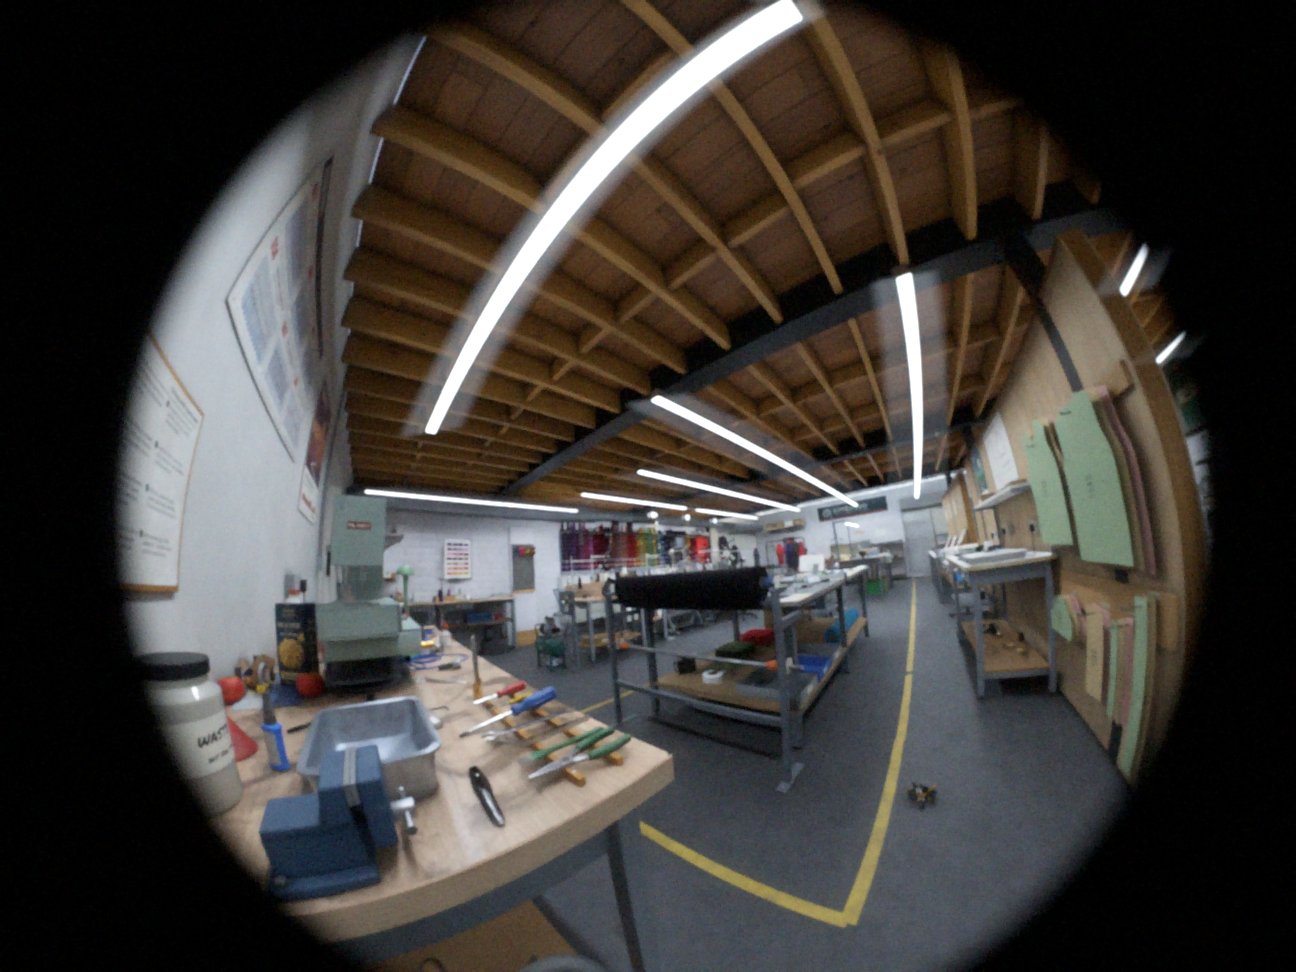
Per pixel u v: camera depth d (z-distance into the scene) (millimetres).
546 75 522
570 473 4377
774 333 1751
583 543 6248
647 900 328
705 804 1189
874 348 2207
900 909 481
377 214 762
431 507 4044
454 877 167
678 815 1131
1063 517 997
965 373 2460
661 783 355
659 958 302
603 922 610
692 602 1771
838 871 701
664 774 362
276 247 346
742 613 5922
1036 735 940
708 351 2187
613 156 640
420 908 135
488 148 762
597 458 3833
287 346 608
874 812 927
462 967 303
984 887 415
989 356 2050
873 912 505
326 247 635
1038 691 1270
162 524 192
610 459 3990
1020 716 1140
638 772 343
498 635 4375
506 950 381
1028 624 1796
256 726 289
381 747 343
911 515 8478
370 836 157
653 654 2343
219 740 142
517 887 238
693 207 1047
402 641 611
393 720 388
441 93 511
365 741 344
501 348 1912
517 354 2000
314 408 1097
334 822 133
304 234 444
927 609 4177
